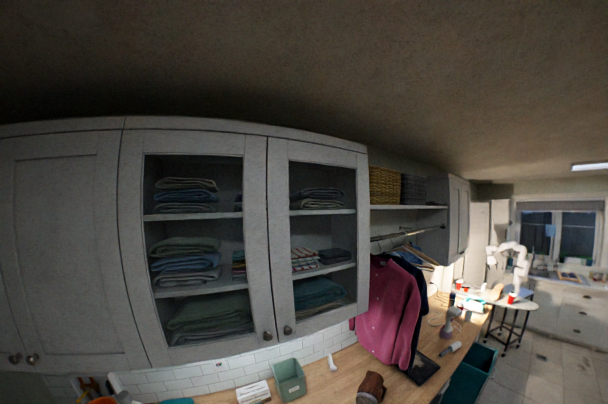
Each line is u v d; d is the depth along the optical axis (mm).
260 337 511
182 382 581
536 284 1527
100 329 262
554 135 593
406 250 981
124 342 292
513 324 1302
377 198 847
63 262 220
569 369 728
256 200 508
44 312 168
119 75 296
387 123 850
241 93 561
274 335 536
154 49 271
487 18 208
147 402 464
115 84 319
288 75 497
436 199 1312
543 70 270
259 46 361
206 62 376
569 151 708
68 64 168
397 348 723
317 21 300
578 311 983
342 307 686
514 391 872
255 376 783
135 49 245
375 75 497
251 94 577
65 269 222
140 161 335
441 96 561
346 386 772
